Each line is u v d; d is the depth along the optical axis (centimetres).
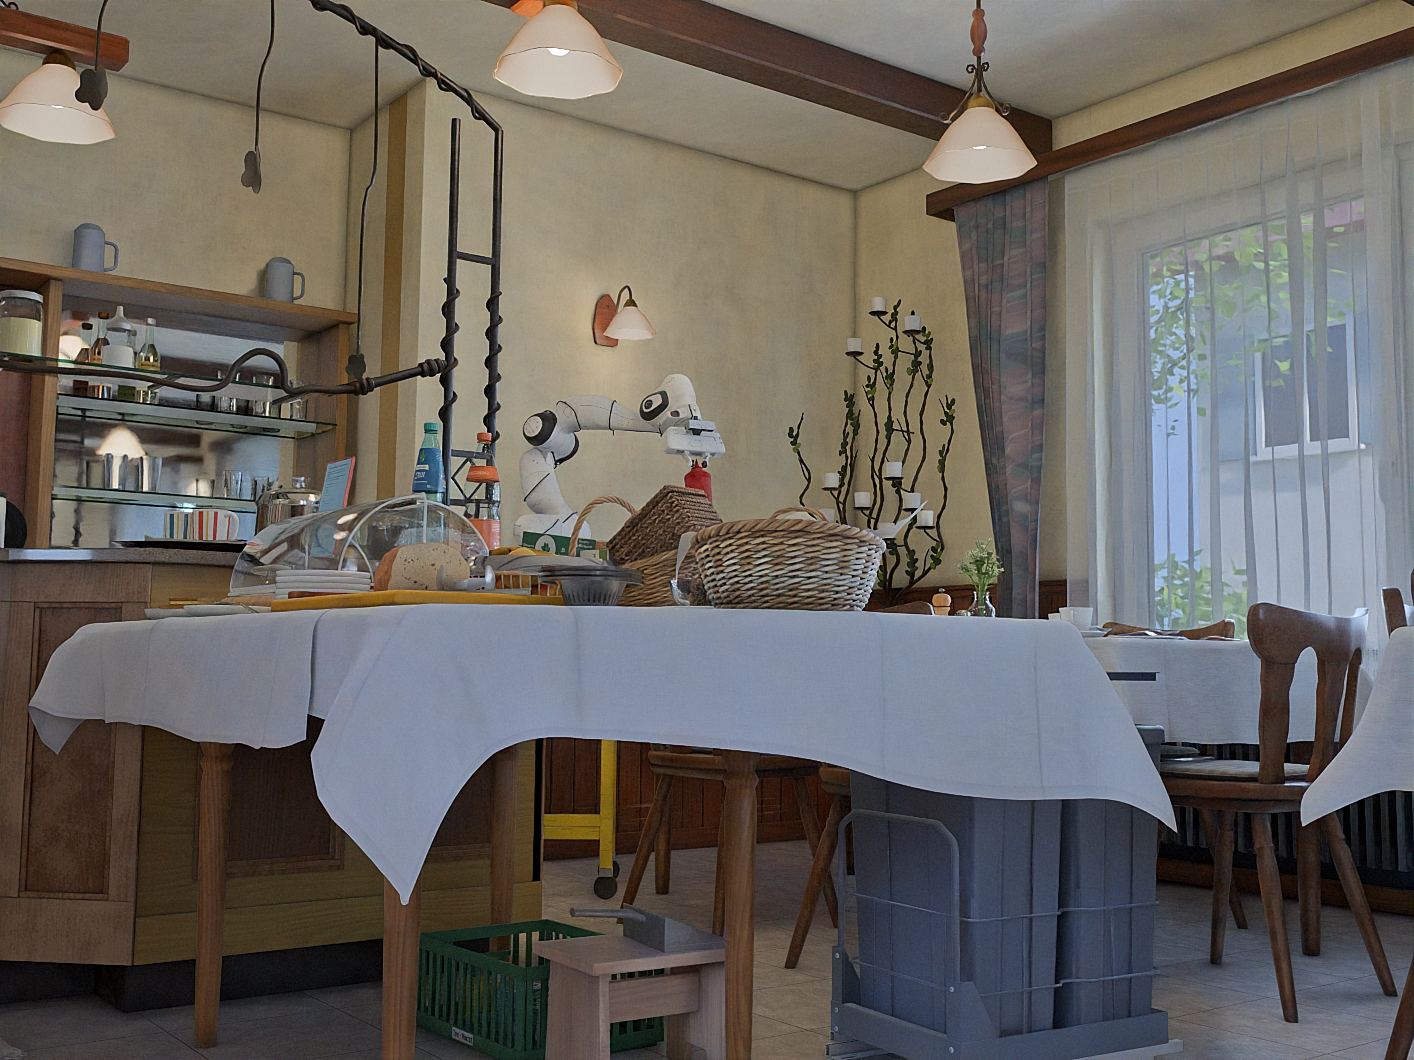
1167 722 317.8
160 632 242.6
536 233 537.0
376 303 535.9
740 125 557.0
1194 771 315.1
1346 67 428.6
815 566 186.4
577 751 529.7
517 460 525.5
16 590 295.2
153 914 287.8
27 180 495.6
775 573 186.5
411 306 511.8
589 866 505.2
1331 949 368.1
